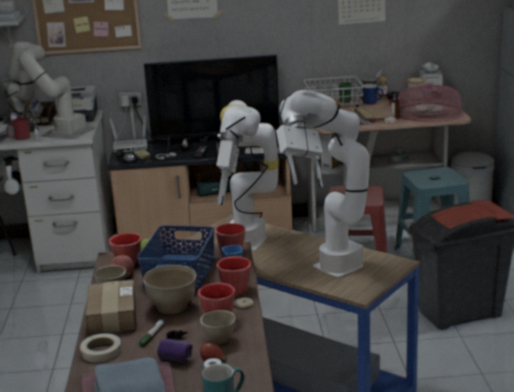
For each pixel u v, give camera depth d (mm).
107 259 3028
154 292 2581
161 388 2140
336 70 4894
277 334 3434
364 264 3090
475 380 3500
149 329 2554
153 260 2743
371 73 4913
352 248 3044
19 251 4940
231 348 2429
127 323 2540
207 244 2855
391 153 5068
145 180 4609
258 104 4752
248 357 2381
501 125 4960
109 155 4993
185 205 4676
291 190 5143
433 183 4352
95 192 4480
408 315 3159
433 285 3823
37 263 4606
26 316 4210
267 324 3512
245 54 4827
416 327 3176
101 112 4809
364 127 4351
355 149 2817
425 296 3935
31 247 4984
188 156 4637
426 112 4518
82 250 4595
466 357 3662
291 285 2986
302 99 2725
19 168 4872
